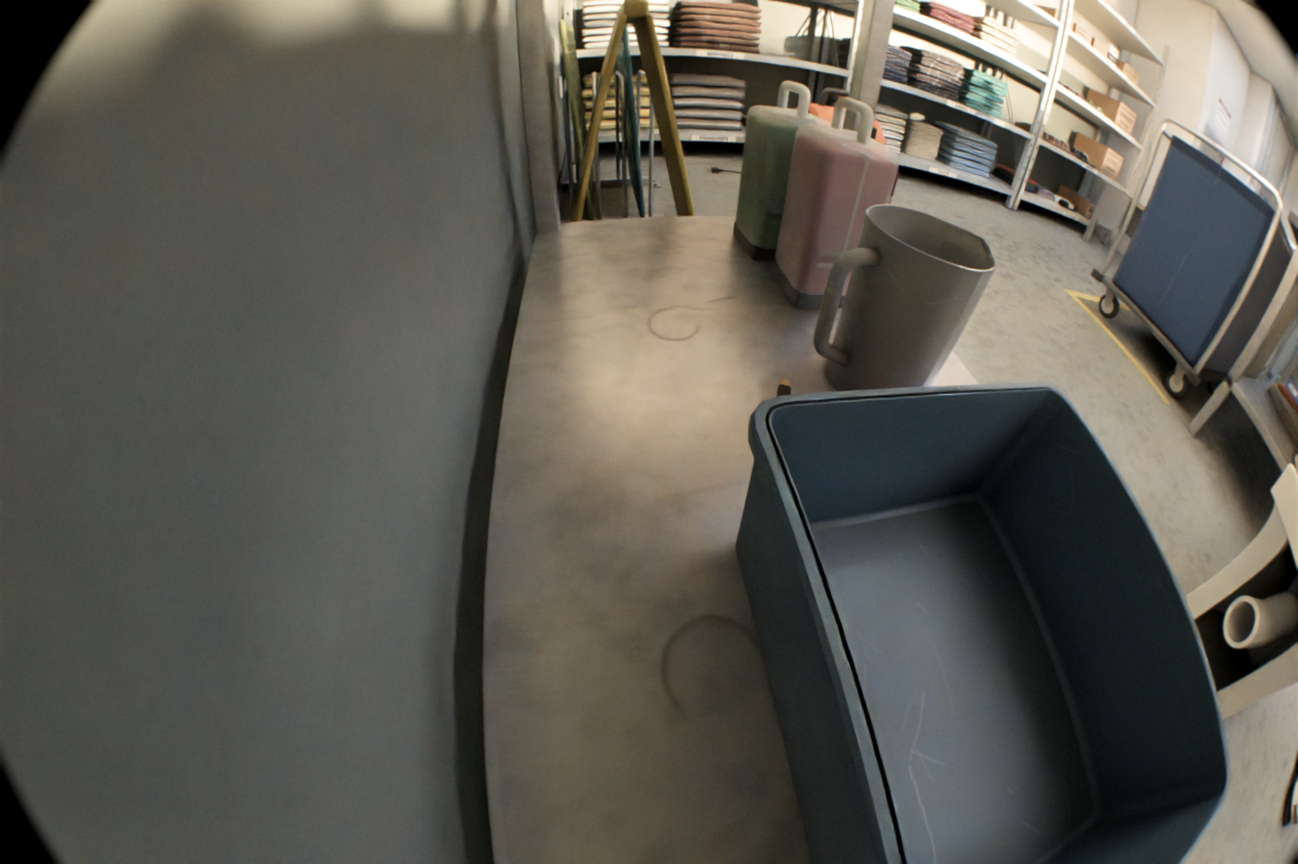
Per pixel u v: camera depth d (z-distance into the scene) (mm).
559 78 1177
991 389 245
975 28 1196
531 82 447
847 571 302
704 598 294
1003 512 319
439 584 283
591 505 336
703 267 569
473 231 409
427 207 283
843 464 273
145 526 63
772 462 201
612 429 384
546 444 371
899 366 356
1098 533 221
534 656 263
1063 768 193
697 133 1585
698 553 315
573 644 270
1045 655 252
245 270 106
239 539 105
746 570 285
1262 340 453
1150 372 970
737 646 273
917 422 253
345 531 178
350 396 192
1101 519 218
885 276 311
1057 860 140
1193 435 781
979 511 336
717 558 313
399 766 172
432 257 302
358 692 159
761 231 554
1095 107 1357
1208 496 637
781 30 1491
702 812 207
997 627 270
